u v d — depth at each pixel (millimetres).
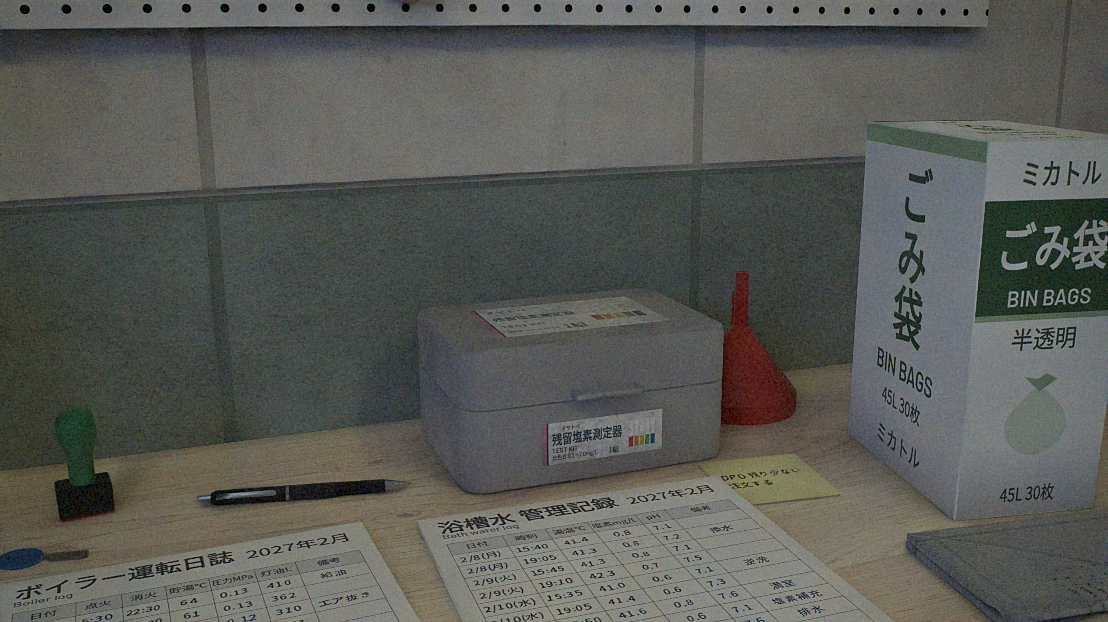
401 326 843
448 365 718
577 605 565
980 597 561
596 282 894
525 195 855
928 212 683
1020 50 994
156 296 772
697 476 743
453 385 710
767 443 803
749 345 859
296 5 739
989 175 615
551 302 822
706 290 933
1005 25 981
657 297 836
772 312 963
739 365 852
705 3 847
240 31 751
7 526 670
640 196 891
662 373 739
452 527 658
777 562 608
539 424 715
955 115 984
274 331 808
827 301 981
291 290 806
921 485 708
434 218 832
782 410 849
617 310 795
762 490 715
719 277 935
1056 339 648
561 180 867
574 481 737
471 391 696
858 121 949
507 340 718
